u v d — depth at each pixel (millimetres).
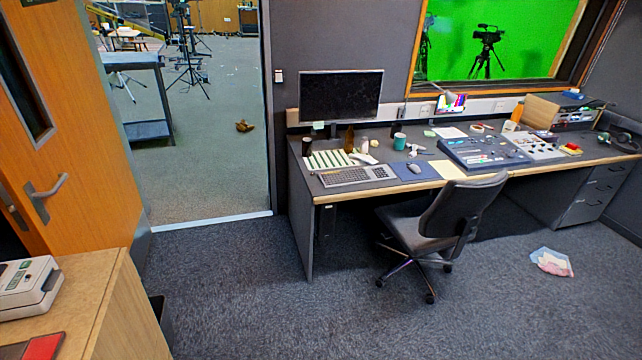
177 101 4683
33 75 1117
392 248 2178
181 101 4693
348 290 1992
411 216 1934
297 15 1828
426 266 2198
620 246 2489
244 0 9307
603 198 2513
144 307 1131
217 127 3977
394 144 2088
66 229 1215
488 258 2297
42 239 1072
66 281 907
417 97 2376
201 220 2472
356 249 2300
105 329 823
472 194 1420
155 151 3367
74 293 875
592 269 2262
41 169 1104
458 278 2123
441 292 2018
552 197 2571
